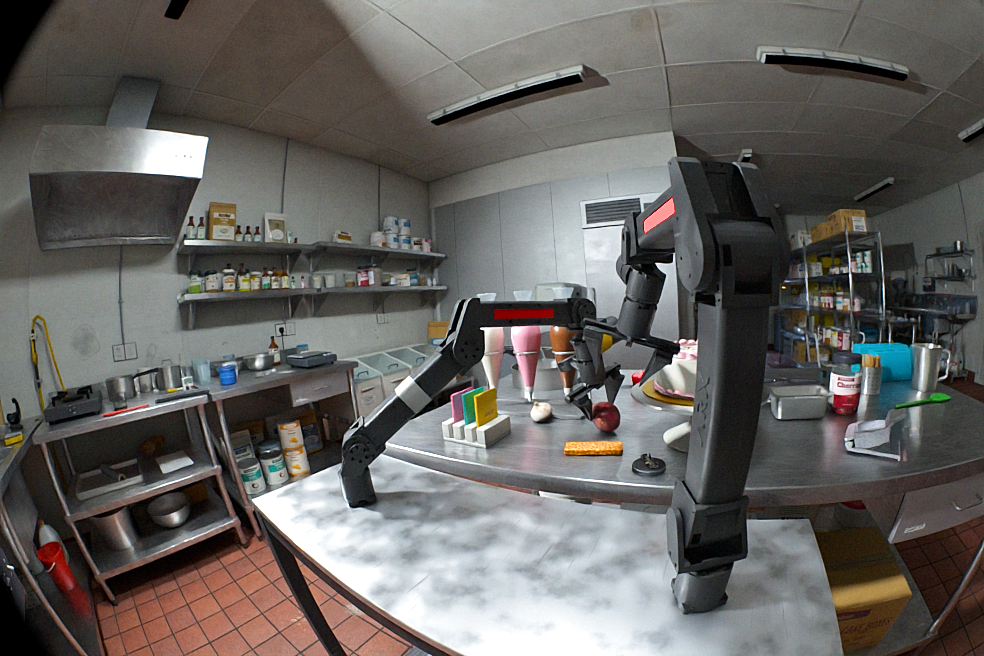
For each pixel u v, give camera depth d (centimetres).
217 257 178.3
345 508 51.9
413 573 37.2
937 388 55.8
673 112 236.5
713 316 25.3
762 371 24.7
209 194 165.8
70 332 78.2
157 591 69.8
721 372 25.0
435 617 29.7
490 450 73.2
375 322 322.2
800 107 185.4
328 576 36.4
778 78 157.6
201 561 105.7
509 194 346.8
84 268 85.9
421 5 116.5
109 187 91.8
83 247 82.9
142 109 83.6
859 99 141.9
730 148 294.0
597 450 66.5
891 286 419.4
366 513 51.0
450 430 79.2
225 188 176.8
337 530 45.2
